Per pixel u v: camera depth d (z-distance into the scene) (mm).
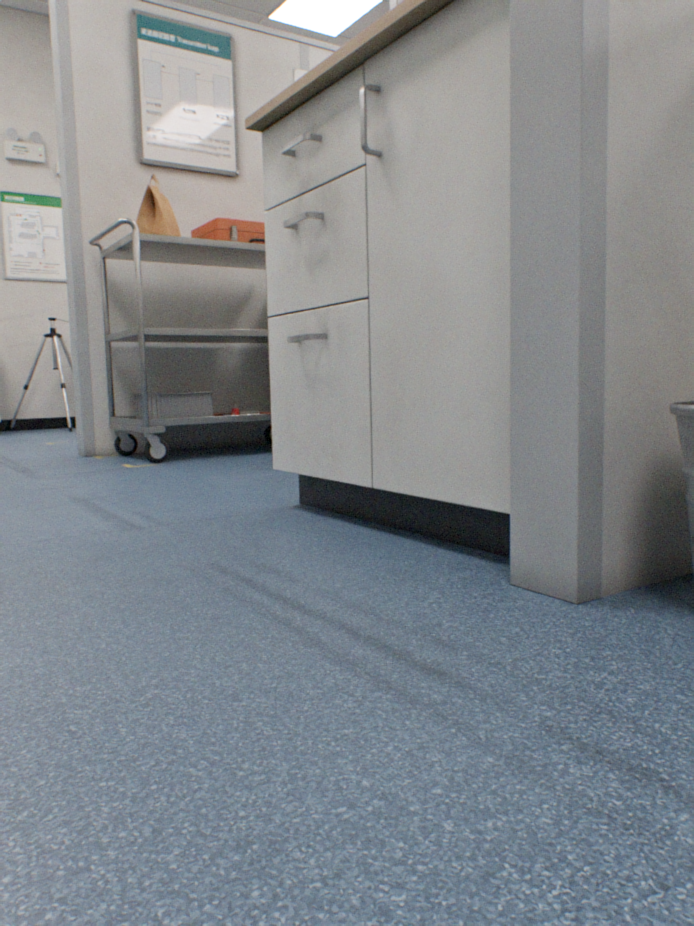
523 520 1016
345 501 1621
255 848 467
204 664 777
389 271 1304
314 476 1589
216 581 1105
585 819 489
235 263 3297
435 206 1187
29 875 446
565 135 905
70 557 1287
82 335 3140
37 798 530
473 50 1088
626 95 928
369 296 1362
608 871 437
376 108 1299
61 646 842
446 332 1188
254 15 5361
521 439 1007
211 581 1106
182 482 2256
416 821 491
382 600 989
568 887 424
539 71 931
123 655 809
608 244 931
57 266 5464
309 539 1387
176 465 2748
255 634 867
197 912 411
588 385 928
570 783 532
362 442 1420
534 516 998
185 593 1045
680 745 583
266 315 3607
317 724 634
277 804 515
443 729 619
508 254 1061
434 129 1174
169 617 938
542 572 994
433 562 1188
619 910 405
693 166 1015
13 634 888
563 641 819
